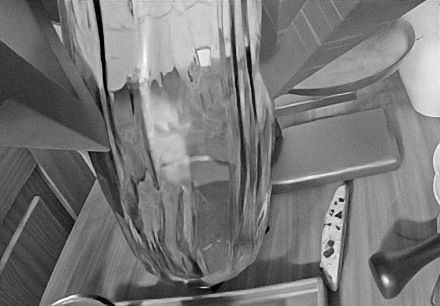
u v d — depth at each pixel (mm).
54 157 714
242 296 386
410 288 341
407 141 491
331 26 77
